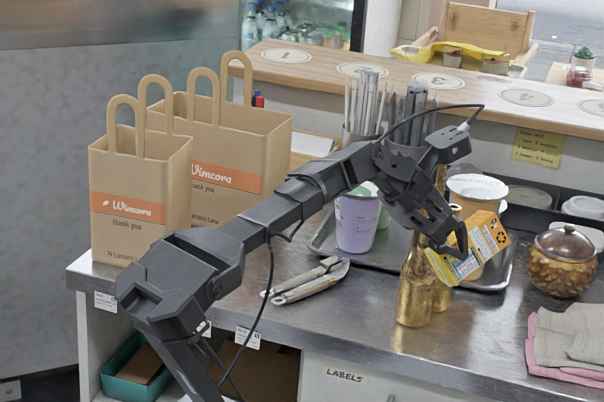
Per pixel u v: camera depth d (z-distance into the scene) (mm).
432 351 1338
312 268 1537
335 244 1614
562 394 1267
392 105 1760
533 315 1433
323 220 1659
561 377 1292
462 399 1335
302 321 1387
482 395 1309
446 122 1874
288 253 1578
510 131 1837
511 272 1573
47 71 2131
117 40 2174
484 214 1267
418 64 2039
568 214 1673
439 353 1335
